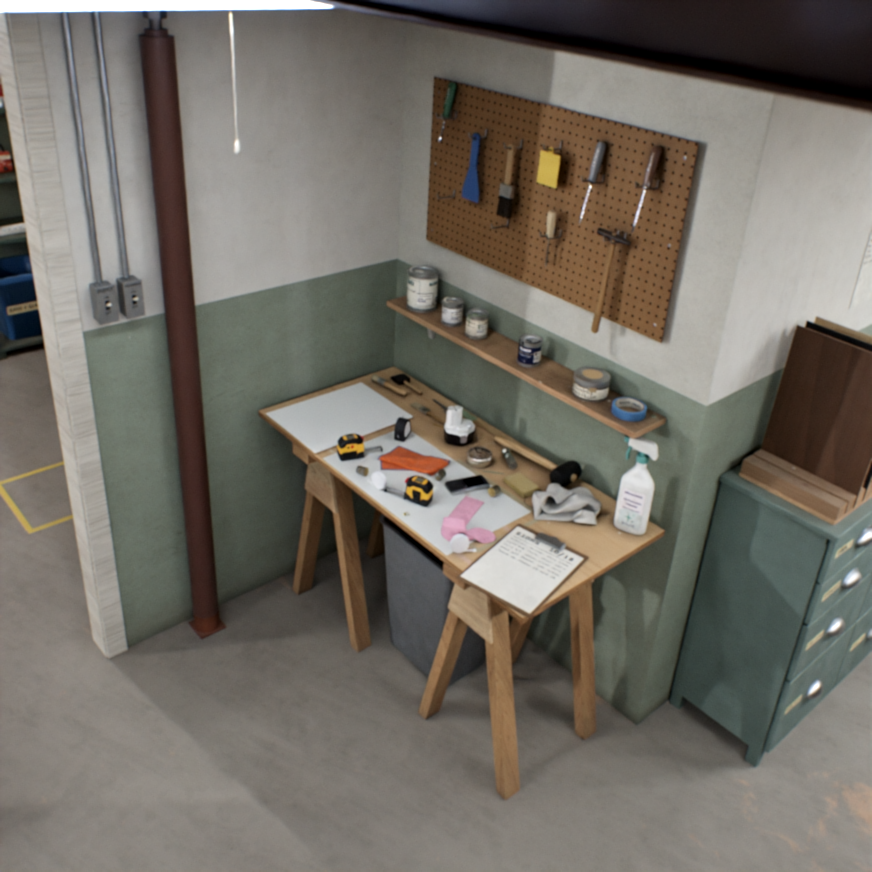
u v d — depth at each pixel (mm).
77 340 2502
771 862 2501
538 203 2589
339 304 3112
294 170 2781
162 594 3074
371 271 3153
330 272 3031
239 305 2834
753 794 2696
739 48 1098
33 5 1376
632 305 2426
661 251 2307
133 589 2981
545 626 3126
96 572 2842
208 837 2460
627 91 2283
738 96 2057
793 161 2168
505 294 2831
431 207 2959
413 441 2876
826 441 2462
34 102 2192
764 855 2519
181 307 2571
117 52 2290
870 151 2438
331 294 3070
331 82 2750
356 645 3097
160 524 2954
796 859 2514
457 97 2728
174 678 2953
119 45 2287
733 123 2085
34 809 2501
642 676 2818
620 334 2515
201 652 3063
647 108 2251
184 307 2575
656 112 2234
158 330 2674
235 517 3164
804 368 2467
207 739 2747
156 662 3010
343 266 3059
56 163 2282
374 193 3028
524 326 2804
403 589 2959
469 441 2881
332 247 2996
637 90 2260
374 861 2428
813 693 2772
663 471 2528
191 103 2474
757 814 2635
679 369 2391
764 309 2370
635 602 2754
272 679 2976
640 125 2280
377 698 2933
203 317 2762
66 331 2470
